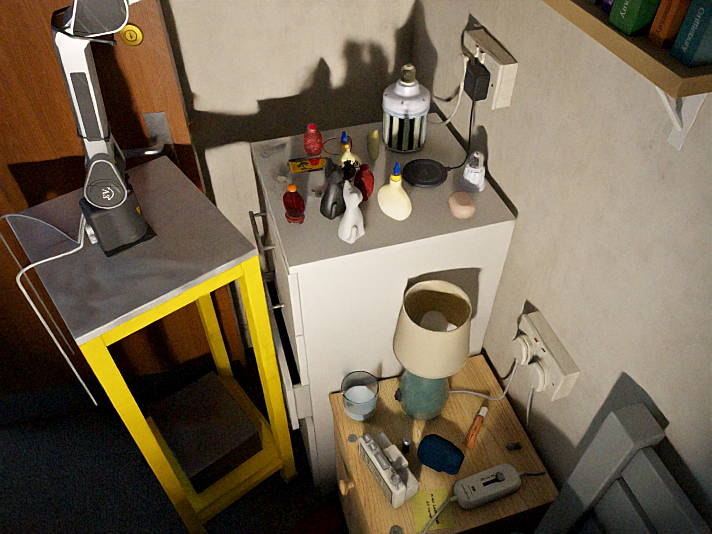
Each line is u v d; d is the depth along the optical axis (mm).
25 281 1409
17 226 1016
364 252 994
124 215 943
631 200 775
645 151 731
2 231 1291
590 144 833
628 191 777
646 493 788
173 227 1017
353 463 1161
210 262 956
